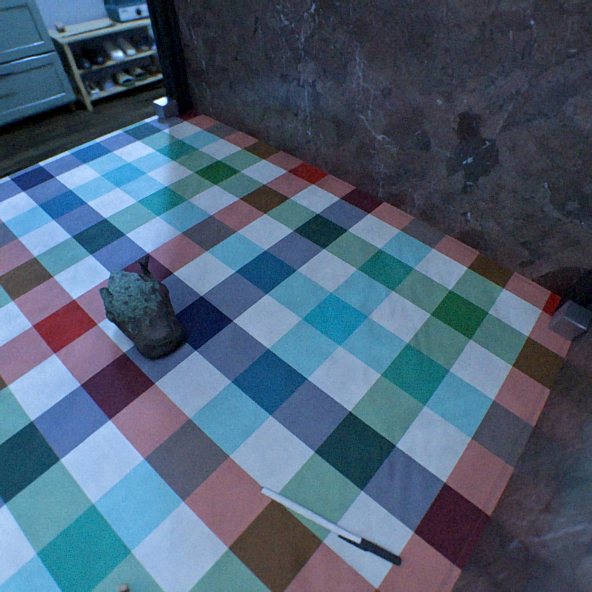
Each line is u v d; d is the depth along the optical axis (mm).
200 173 667
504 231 522
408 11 415
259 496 344
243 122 746
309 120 630
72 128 2381
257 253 545
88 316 461
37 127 2381
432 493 352
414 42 435
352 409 404
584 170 401
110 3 2354
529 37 356
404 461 371
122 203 605
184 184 644
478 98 429
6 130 2348
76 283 494
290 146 703
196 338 450
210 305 482
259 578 301
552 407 388
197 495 341
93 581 291
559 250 482
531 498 295
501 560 268
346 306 493
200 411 394
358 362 442
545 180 438
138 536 315
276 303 490
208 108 790
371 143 578
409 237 586
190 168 677
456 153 495
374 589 299
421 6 402
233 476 354
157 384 410
